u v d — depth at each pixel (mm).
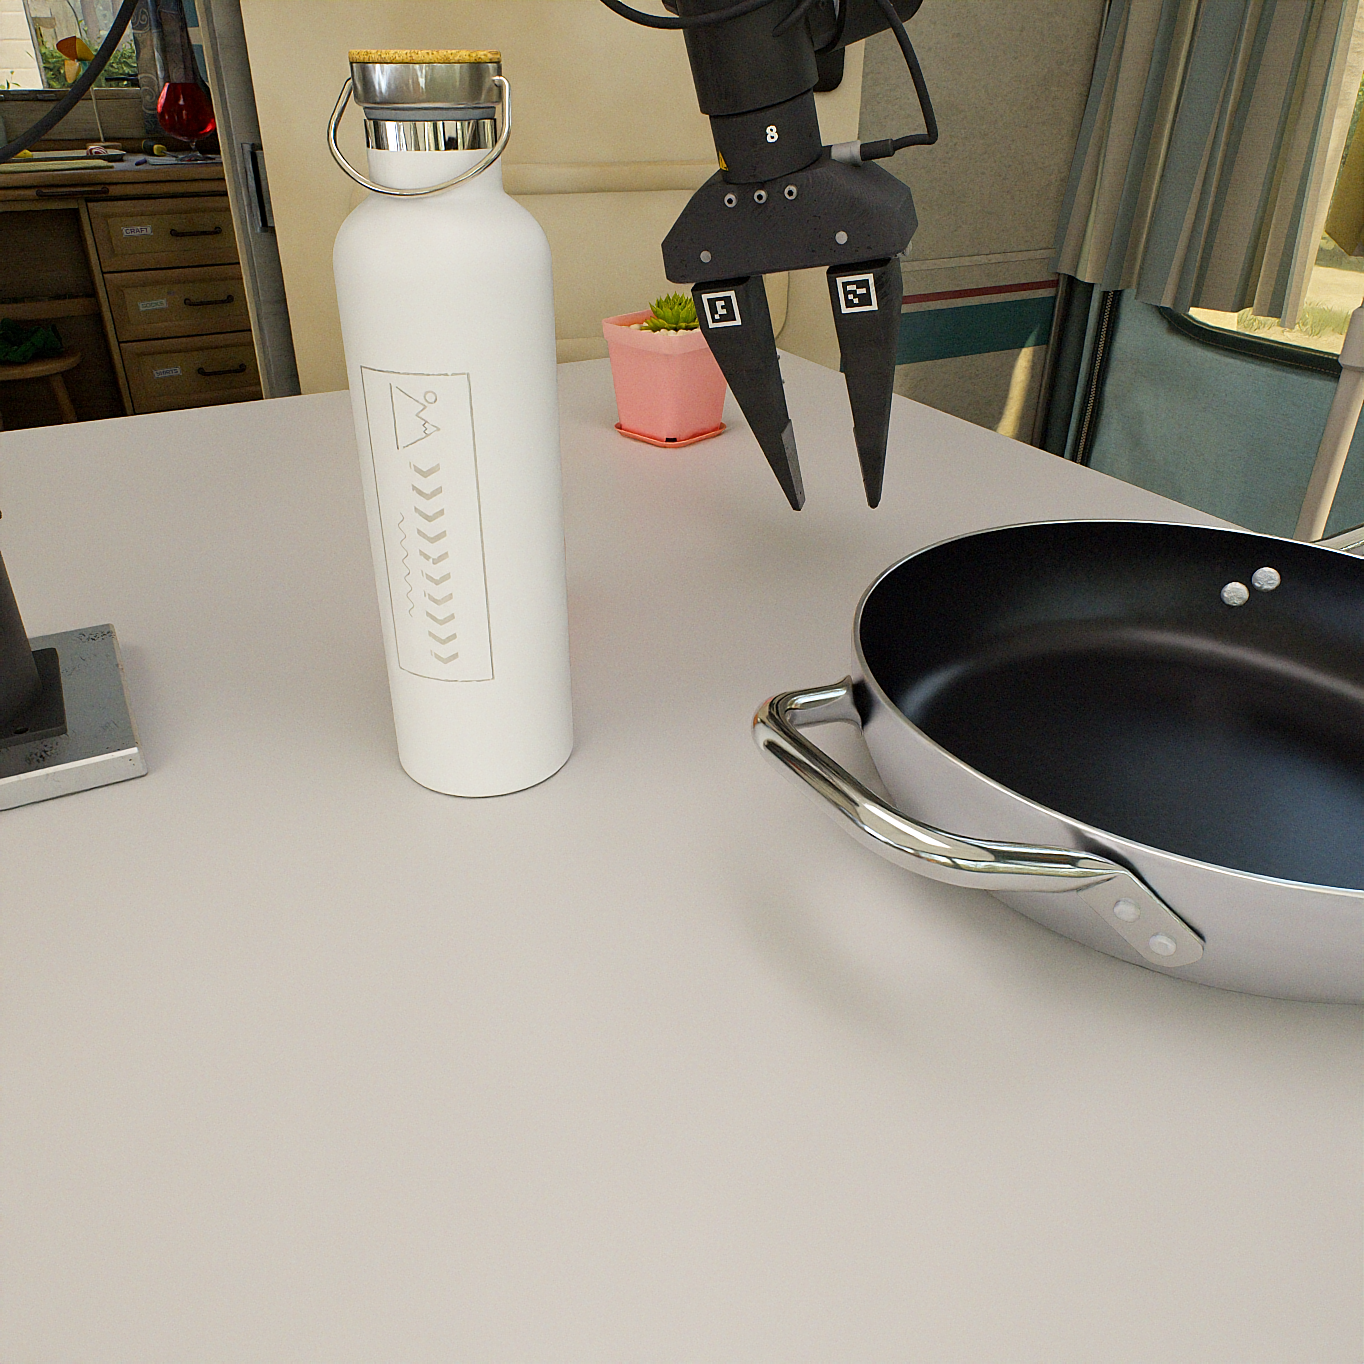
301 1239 283
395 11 1022
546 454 400
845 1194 294
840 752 478
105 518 710
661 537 685
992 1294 271
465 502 387
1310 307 7359
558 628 436
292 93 1028
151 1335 261
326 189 1073
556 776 461
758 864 412
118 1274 274
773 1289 272
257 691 521
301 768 466
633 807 443
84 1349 259
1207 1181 298
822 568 646
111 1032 341
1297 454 1432
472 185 356
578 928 382
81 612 593
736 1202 292
